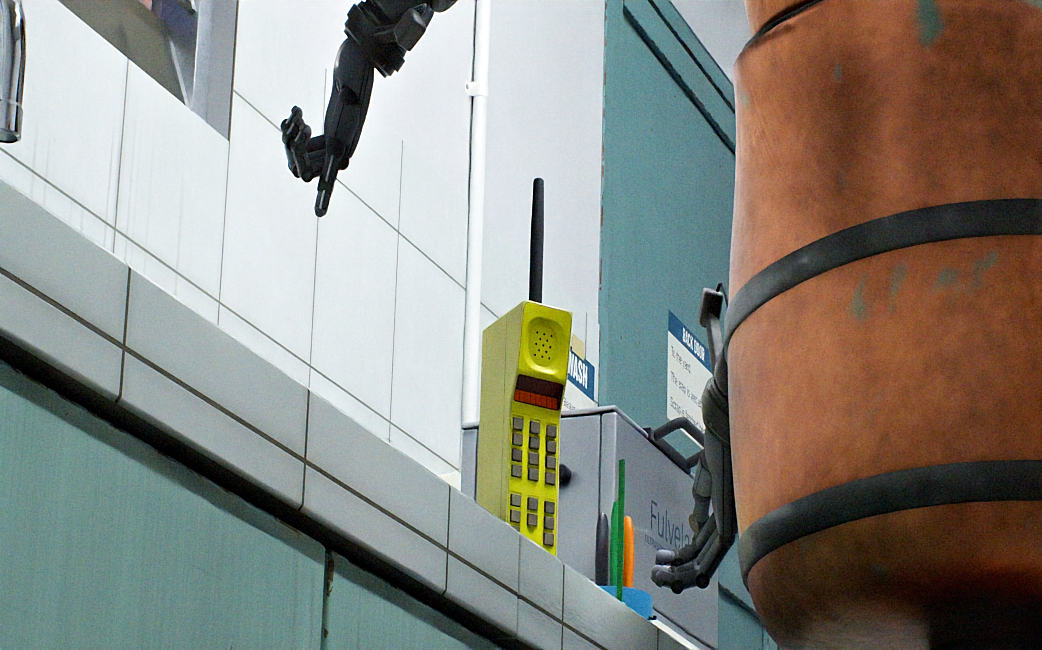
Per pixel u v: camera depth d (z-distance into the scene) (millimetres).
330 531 1456
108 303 1244
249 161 2572
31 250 1184
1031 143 1506
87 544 1222
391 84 2914
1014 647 1574
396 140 2908
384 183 2868
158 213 2395
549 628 1741
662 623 2578
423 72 3001
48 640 1184
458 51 3104
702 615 2700
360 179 2811
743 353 1646
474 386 3018
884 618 1549
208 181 2490
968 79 1530
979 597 1496
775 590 1603
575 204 3436
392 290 2865
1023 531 1464
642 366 3677
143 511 1272
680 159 3917
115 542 1245
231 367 1354
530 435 1973
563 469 2495
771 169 1635
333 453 1457
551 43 3401
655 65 3842
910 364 1500
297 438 1418
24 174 2189
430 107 3011
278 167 2630
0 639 1148
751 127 1666
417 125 2972
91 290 1230
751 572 1641
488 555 1653
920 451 1488
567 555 2491
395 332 2863
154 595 1275
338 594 1465
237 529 1360
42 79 2227
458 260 3045
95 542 1228
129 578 1255
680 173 3912
